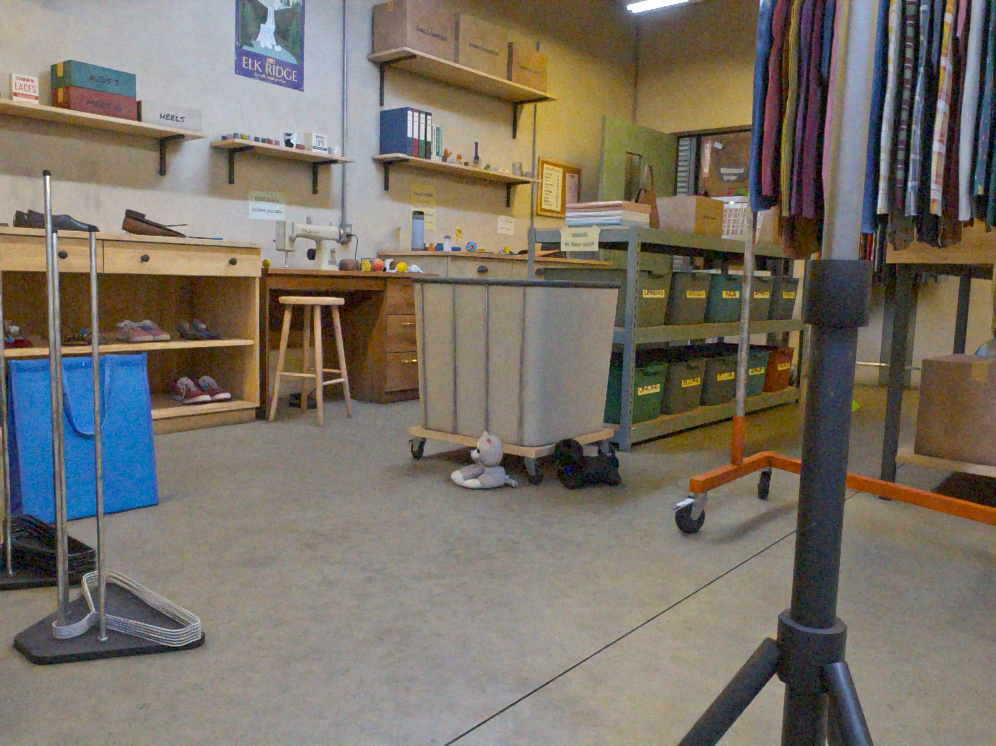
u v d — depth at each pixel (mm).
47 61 3620
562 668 1524
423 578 1960
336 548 2157
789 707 521
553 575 2004
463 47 5211
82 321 3833
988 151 1972
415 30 4866
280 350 3958
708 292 4156
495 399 2961
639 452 3498
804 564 507
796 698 516
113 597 1751
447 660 1542
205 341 3767
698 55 7002
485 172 5596
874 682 1504
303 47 4641
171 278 4153
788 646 512
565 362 2974
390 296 4562
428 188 5515
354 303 4730
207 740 1256
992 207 1952
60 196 3715
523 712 1364
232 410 3864
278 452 3295
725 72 6855
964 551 2282
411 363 4739
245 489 2718
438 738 1280
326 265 4489
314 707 1361
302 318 4787
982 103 1891
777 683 1489
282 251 4339
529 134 6302
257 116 4458
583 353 3069
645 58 7335
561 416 3005
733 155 11239
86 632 1579
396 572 1994
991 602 1910
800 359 5114
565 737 1293
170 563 2011
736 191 11224
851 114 475
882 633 1720
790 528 2453
